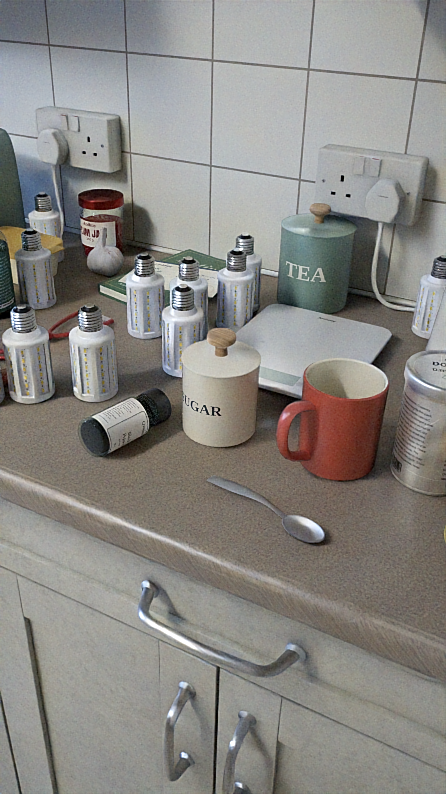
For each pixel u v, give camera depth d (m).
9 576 0.858
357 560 0.620
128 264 1.191
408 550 0.632
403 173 0.964
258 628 0.698
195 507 0.674
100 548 0.761
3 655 0.957
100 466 0.724
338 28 0.954
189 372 0.724
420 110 0.952
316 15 0.960
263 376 0.849
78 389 0.822
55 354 0.921
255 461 0.738
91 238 1.178
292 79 1.013
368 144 1.004
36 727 1.008
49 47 1.173
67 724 0.977
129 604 0.768
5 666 0.969
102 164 1.185
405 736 0.657
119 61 1.126
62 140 1.189
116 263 1.120
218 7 1.016
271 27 0.994
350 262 1.025
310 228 0.996
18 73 1.225
